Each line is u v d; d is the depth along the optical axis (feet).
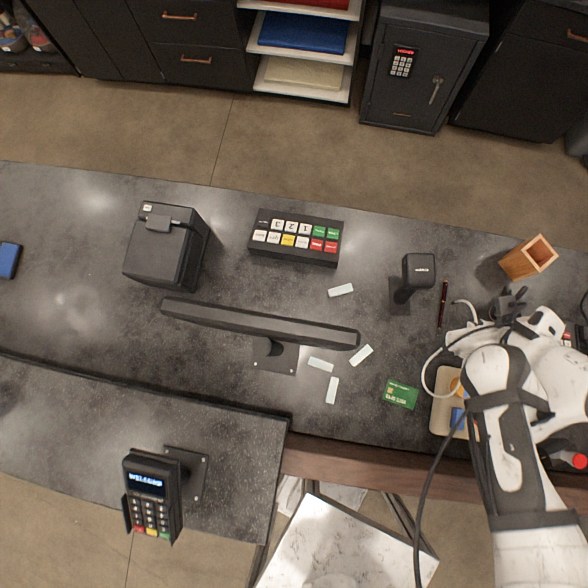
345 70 6.262
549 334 1.793
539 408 1.383
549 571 0.929
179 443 2.153
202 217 3.020
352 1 4.597
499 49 4.423
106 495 2.091
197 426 2.173
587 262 2.925
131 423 2.176
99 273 2.936
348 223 3.000
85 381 2.225
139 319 2.861
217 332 2.838
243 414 2.185
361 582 2.481
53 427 2.169
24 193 3.087
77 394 2.209
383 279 2.909
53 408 2.192
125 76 6.227
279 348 2.417
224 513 2.075
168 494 1.602
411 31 4.369
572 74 4.493
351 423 2.702
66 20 4.988
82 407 2.194
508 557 1.040
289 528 2.562
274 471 2.121
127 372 2.782
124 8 4.710
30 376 2.231
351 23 5.497
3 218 3.043
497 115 5.647
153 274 2.457
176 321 2.856
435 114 5.830
